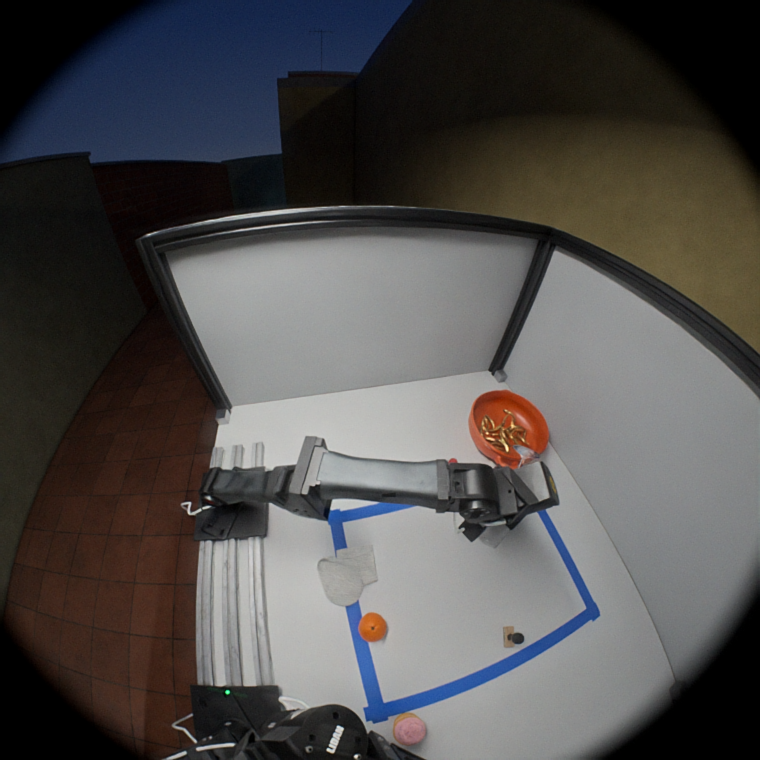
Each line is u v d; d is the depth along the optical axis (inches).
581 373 24.11
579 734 7.15
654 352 15.73
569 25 10.57
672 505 13.80
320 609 17.17
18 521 35.29
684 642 8.32
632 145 13.33
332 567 19.25
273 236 19.90
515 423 30.99
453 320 31.08
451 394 35.73
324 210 18.15
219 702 9.76
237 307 23.61
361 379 34.83
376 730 10.24
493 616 16.44
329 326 27.86
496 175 33.14
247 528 20.53
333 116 103.62
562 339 26.15
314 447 13.49
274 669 13.27
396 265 24.49
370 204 107.98
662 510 14.70
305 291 24.33
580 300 22.75
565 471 26.54
